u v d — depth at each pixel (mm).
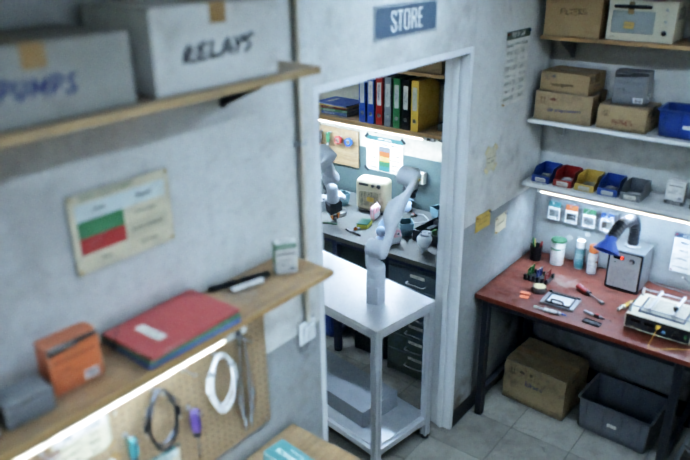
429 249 3992
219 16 1517
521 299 3579
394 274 4075
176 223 1931
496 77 3262
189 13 1455
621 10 3198
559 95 3508
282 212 2277
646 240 3699
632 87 3333
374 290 3376
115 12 1446
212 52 1526
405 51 2617
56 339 1596
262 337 2329
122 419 1929
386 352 4436
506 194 3676
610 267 3643
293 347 2501
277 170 2209
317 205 2415
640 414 3854
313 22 2178
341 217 4461
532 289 3663
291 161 2252
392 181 4648
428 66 3913
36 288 1640
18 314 1619
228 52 1561
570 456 3618
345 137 4766
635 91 3331
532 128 3741
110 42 1337
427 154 4402
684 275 3632
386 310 3357
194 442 2185
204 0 1522
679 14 3124
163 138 1827
